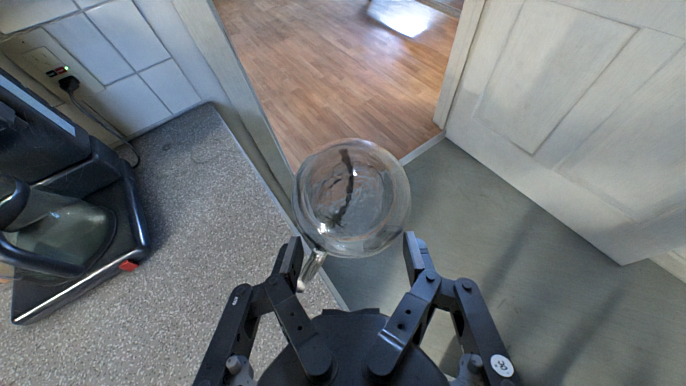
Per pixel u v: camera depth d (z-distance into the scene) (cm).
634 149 87.7
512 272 117.7
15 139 34.1
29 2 37.4
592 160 100.5
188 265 39.8
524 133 118.1
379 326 12.4
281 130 184.0
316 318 13.1
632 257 107.6
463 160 153.7
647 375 94.3
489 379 10.1
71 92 42.7
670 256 107.6
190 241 42.0
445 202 140.1
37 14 38.5
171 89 55.7
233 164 50.1
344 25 255.1
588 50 83.7
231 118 69.4
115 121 53.7
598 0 75.4
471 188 143.1
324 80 210.3
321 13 273.9
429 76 199.0
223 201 45.6
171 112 59.1
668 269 110.9
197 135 55.7
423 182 148.4
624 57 77.4
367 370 10.5
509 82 111.0
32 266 28.4
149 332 35.2
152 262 40.7
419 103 184.0
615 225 106.3
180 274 39.2
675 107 74.5
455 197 141.1
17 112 32.6
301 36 252.3
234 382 11.4
